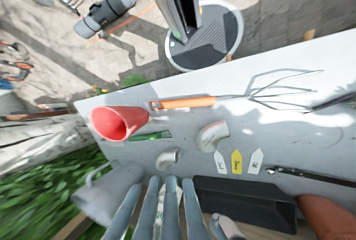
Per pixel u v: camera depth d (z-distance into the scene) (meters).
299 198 0.213
